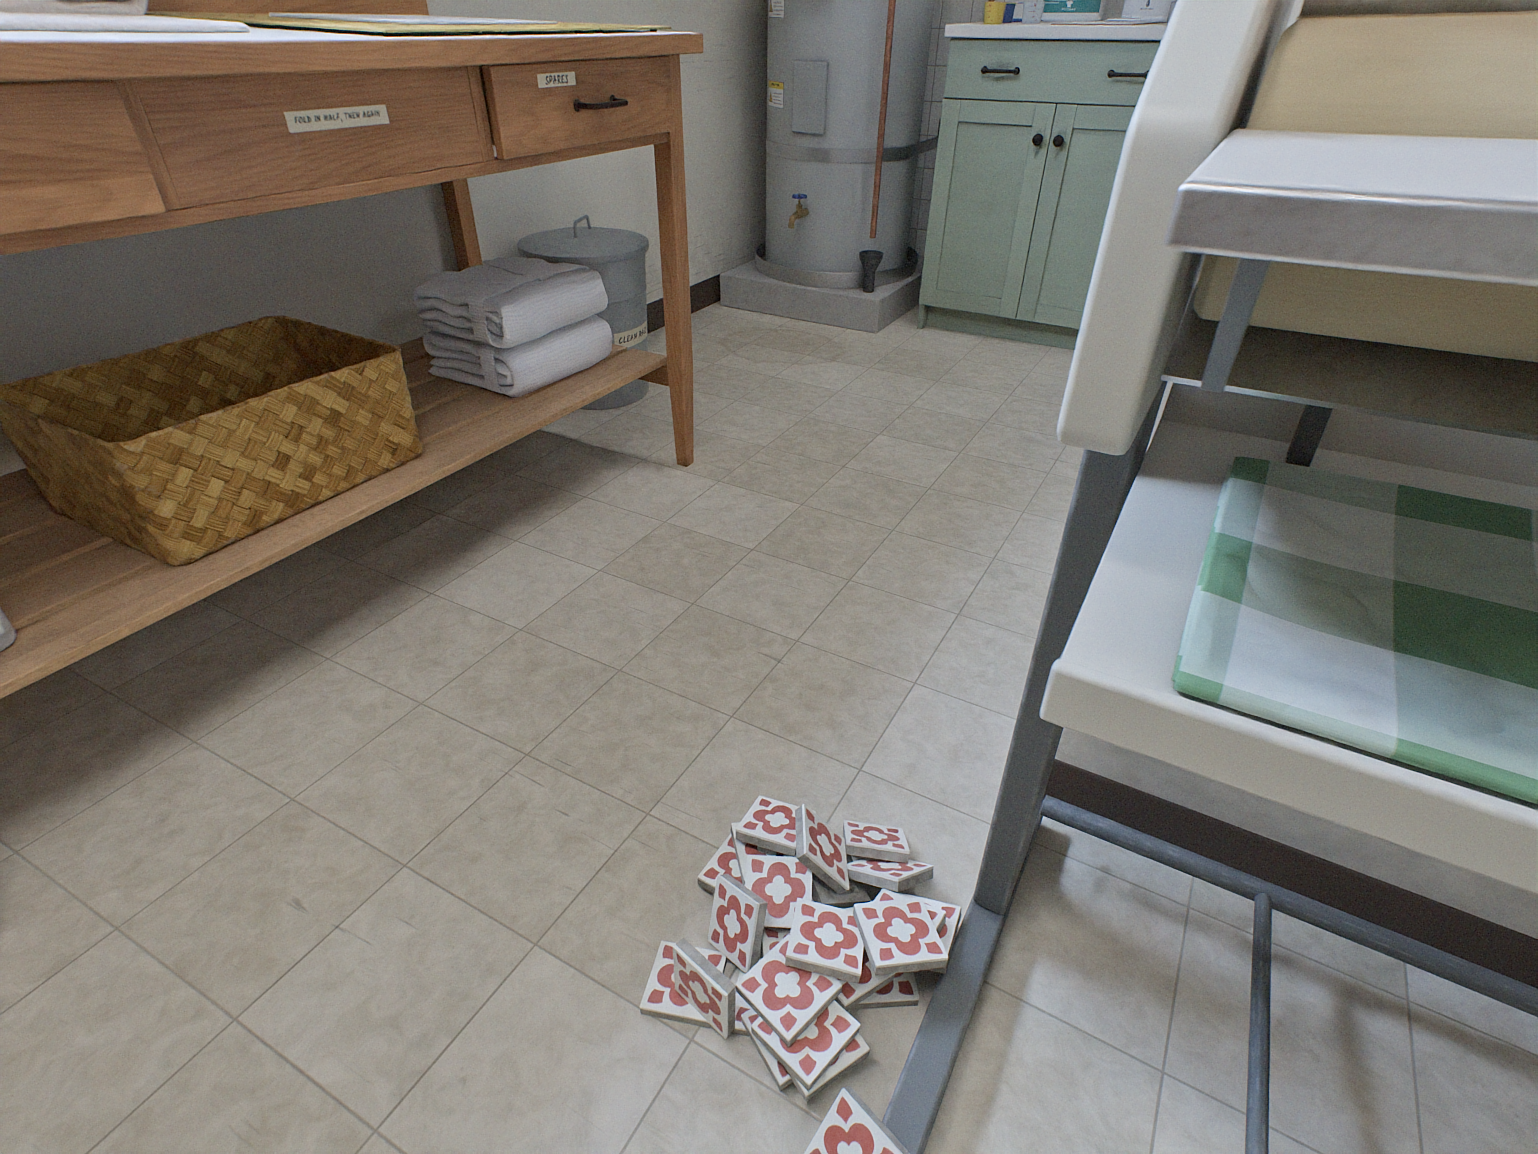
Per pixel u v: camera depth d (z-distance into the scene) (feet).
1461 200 0.912
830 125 9.061
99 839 3.770
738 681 4.669
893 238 9.919
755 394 8.177
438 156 4.072
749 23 9.702
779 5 8.819
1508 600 1.719
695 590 5.398
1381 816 1.367
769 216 10.133
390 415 4.697
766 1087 2.925
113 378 4.456
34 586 3.841
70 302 4.908
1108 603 1.809
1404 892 3.248
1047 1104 2.897
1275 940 3.419
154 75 2.896
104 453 3.653
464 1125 2.825
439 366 5.982
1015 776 2.895
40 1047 3.044
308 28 4.231
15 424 3.978
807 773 4.111
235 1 5.142
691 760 4.173
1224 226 1.015
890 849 3.524
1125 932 3.431
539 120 4.455
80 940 3.376
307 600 5.263
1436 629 1.665
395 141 3.861
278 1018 3.117
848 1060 2.849
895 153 9.342
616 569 5.591
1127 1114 2.878
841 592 5.398
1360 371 1.728
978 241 9.077
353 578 5.469
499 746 4.241
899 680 4.691
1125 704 1.497
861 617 5.177
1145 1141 2.813
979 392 8.274
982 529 6.079
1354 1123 2.879
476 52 3.923
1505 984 2.940
